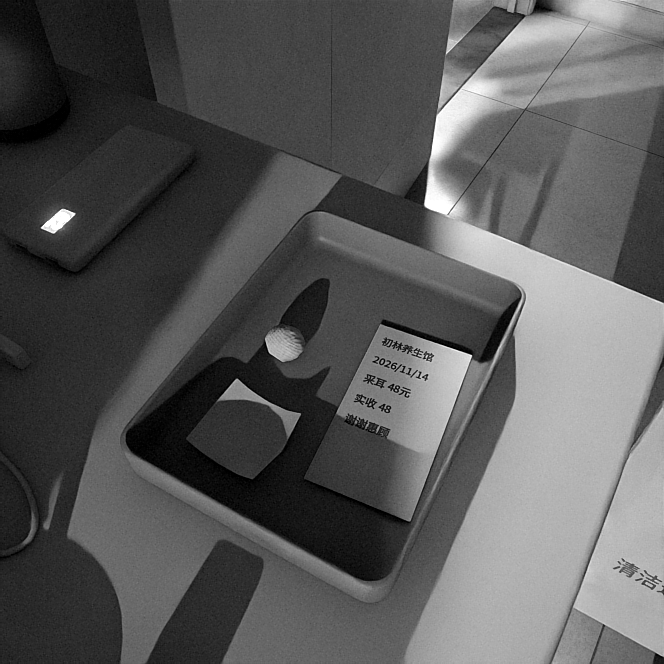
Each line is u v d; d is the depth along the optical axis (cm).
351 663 27.8
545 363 37.8
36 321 39.6
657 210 153.3
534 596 29.6
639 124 175.5
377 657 28.0
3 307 40.3
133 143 48.3
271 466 33.4
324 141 96.7
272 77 75.2
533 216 151.5
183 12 56.3
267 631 28.6
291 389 36.3
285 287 41.1
